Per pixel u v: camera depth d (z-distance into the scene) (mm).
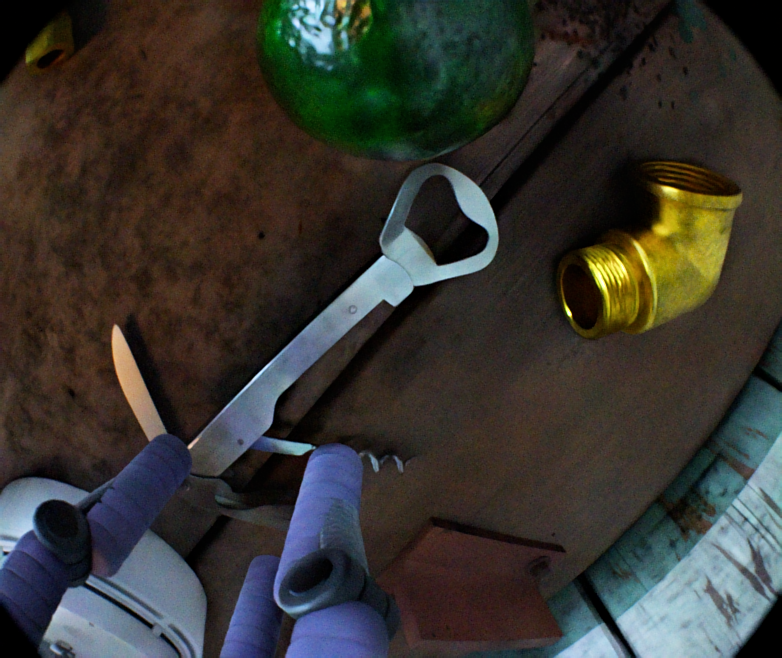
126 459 126
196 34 83
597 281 103
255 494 139
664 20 101
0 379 104
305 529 72
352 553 66
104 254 100
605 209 126
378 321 126
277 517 134
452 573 169
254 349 122
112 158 90
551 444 160
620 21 99
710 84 112
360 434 140
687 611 150
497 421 149
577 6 95
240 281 113
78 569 57
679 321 152
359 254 117
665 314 107
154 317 111
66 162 87
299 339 115
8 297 95
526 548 177
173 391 121
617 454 174
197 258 108
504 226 122
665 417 174
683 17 98
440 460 151
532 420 153
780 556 118
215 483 124
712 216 91
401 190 107
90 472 125
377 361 131
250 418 120
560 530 187
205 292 112
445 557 166
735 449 184
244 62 90
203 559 151
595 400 157
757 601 114
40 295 99
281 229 110
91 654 114
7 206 85
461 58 51
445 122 63
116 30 74
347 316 115
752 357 180
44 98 75
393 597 169
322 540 69
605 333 110
